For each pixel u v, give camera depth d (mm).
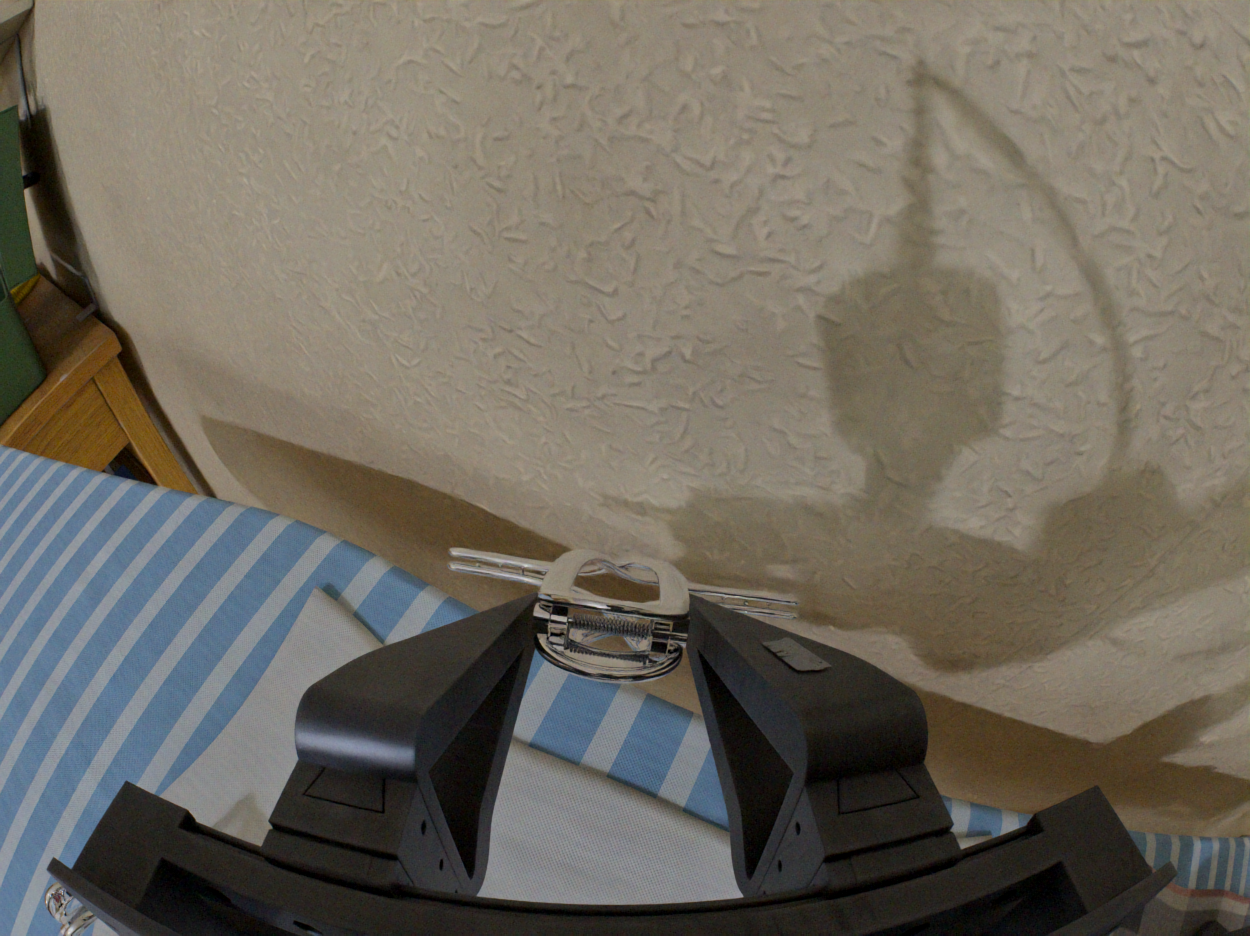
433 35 134
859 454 181
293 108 173
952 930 53
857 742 64
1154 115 65
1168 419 111
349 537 491
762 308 161
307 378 317
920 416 160
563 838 158
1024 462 150
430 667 83
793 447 193
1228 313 80
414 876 55
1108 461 132
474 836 85
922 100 99
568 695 196
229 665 182
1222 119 51
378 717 65
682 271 164
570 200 162
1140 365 108
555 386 224
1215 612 132
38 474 224
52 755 125
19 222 278
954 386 147
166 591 197
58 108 241
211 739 159
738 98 120
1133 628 164
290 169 198
